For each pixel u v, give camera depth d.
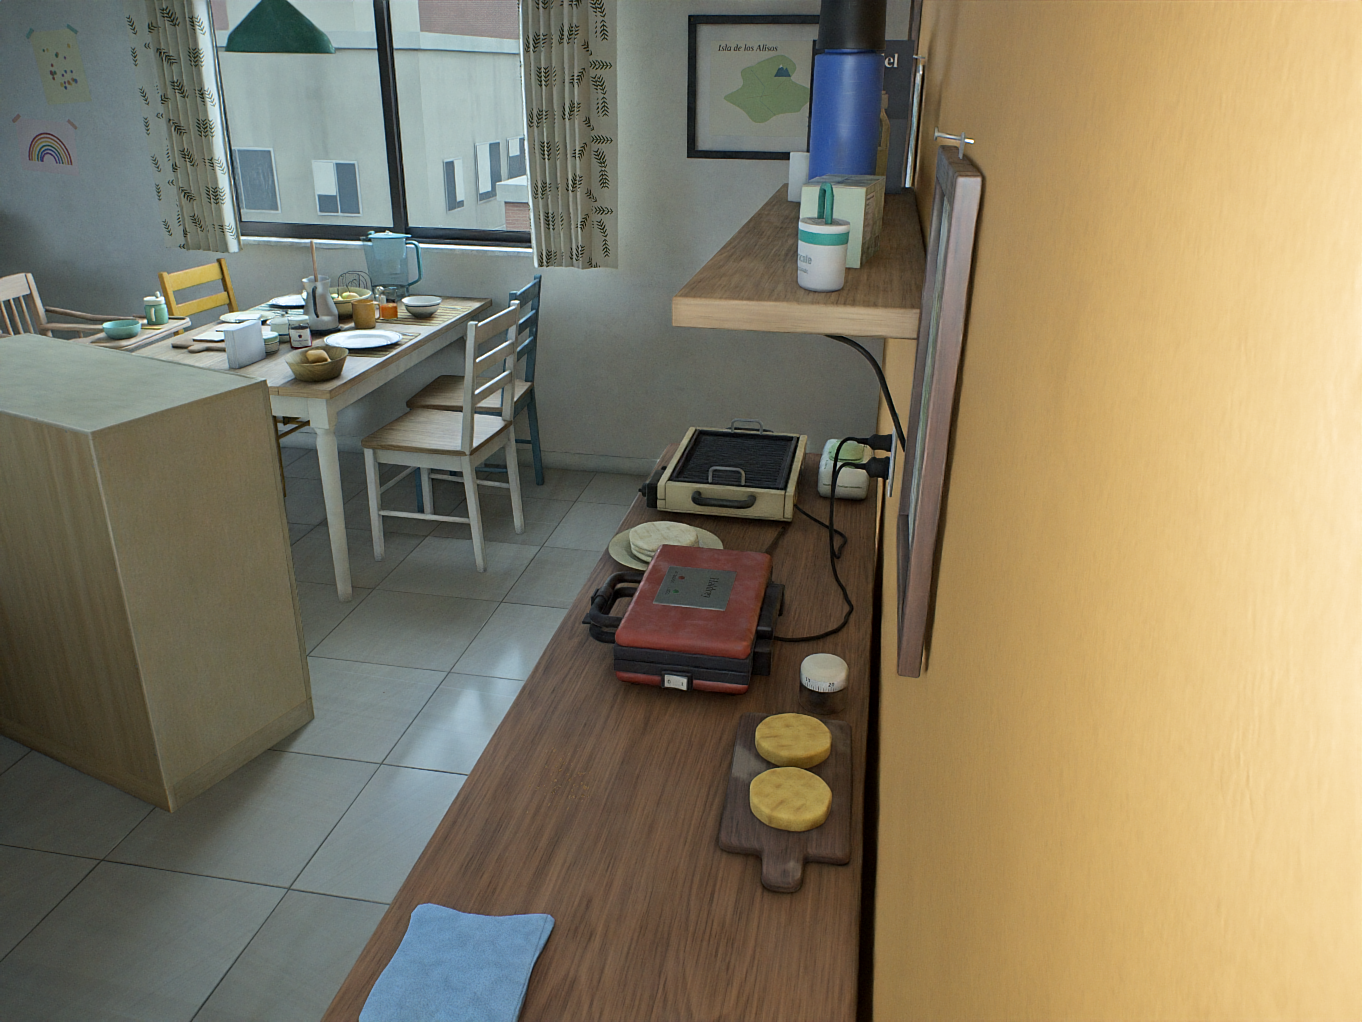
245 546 2.547
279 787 2.600
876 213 1.084
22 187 4.659
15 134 4.570
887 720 1.133
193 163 4.299
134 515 2.262
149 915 2.206
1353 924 0.104
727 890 1.068
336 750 2.742
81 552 2.301
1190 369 0.171
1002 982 0.297
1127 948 0.179
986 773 0.362
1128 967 0.177
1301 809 0.117
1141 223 0.211
